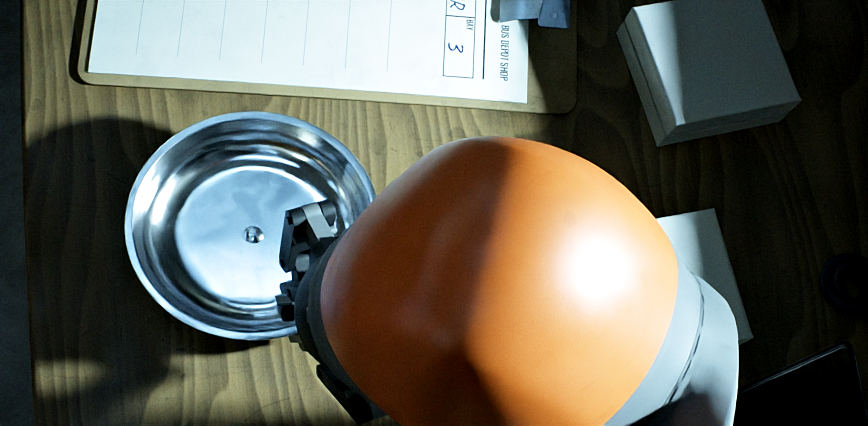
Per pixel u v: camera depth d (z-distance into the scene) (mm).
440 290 470
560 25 920
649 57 884
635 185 904
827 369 652
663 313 517
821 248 914
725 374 537
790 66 945
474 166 487
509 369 476
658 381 524
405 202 498
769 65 894
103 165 853
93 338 825
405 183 511
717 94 882
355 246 521
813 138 934
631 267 497
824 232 917
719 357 540
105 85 864
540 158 489
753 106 884
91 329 826
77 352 821
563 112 906
